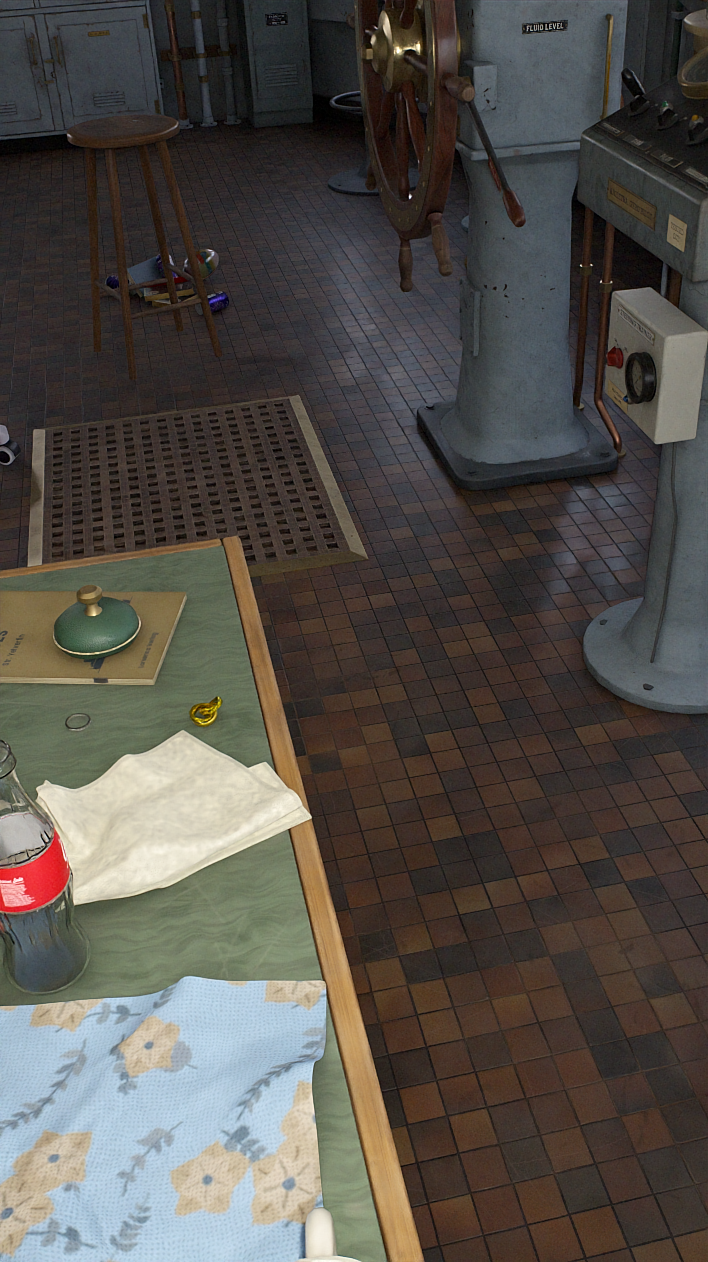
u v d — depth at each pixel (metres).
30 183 5.862
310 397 3.538
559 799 2.062
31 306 4.337
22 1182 0.592
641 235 1.822
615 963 1.766
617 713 2.249
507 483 3.006
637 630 2.330
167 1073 0.656
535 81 2.529
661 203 1.737
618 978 1.743
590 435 3.159
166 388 3.646
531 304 2.886
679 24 4.102
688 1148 1.519
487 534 2.824
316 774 2.146
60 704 0.943
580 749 2.168
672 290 3.128
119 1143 0.621
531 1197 1.475
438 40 2.252
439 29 2.244
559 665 2.382
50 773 0.874
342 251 4.707
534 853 1.959
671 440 1.965
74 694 0.953
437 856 1.964
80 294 4.423
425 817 2.041
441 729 2.234
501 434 3.049
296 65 6.479
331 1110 0.636
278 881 0.775
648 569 2.273
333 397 3.530
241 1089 0.637
